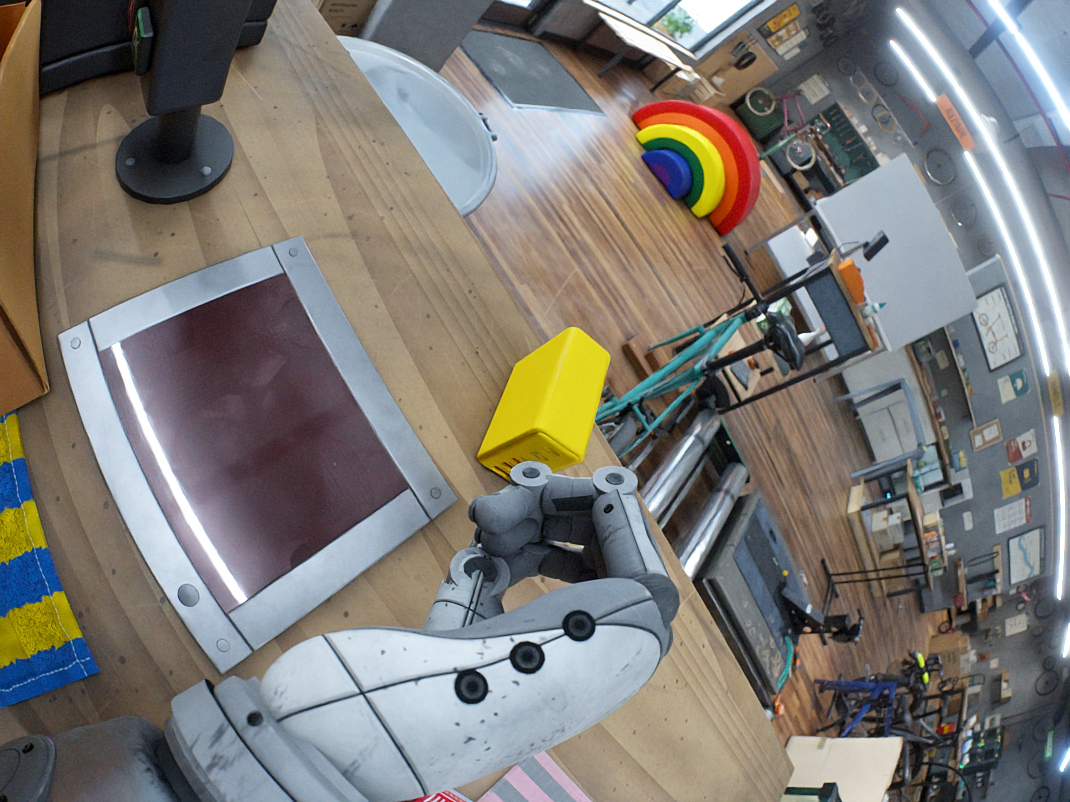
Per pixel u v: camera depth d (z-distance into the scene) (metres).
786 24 4.242
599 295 2.049
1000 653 5.439
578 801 0.208
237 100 0.239
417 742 0.078
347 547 0.200
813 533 2.672
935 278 2.550
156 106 0.128
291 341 0.217
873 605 3.217
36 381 0.118
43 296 0.137
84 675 0.102
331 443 0.214
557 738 0.107
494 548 0.168
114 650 0.119
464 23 1.500
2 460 0.106
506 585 0.162
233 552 0.168
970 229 5.296
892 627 3.546
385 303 0.263
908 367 3.632
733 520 1.919
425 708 0.081
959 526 4.081
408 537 0.220
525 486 0.165
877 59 5.041
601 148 2.677
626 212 2.514
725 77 5.400
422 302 0.279
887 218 2.653
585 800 0.211
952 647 4.569
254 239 0.224
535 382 0.253
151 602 0.139
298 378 0.214
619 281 2.190
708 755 0.283
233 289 0.205
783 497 2.522
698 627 0.323
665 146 3.030
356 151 0.287
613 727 0.248
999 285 2.960
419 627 0.209
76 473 0.134
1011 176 3.714
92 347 0.150
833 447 3.441
